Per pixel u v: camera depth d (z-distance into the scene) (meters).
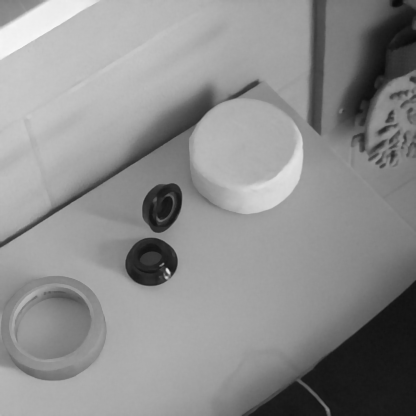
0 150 1.083
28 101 1.056
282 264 1.122
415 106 1.343
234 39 1.169
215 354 1.085
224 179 1.127
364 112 1.345
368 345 1.041
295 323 1.088
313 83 1.319
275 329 1.088
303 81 1.303
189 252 1.146
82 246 1.169
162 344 1.099
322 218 1.142
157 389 1.076
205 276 1.129
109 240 1.168
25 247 1.179
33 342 1.122
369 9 1.235
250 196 1.128
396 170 1.617
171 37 1.108
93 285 1.144
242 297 1.111
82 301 1.123
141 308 1.122
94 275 1.150
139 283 1.131
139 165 1.209
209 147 1.150
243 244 1.141
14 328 1.117
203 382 1.072
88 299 1.110
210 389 1.068
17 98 1.044
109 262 1.155
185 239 1.154
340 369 1.033
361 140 1.386
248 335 1.089
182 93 1.185
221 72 1.198
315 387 1.028
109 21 1.040
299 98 1.325
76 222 1.185
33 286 1.127
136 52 1.094
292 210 1.152
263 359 1.075
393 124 1.336
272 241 1.137
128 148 1.202
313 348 1.072
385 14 1.261
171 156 1.209
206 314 1.108
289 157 1.128
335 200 1.150
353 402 1.012
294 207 1.153
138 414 1.066
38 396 1.092
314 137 1.192
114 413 1.070
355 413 1.006
